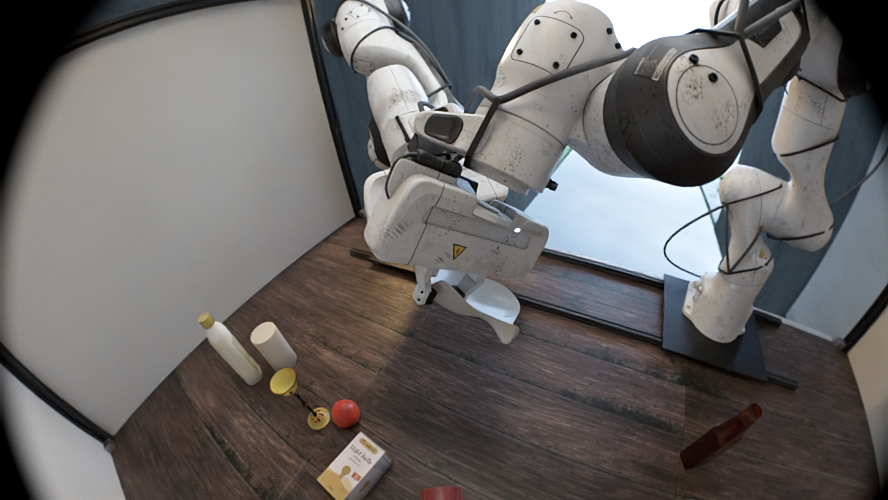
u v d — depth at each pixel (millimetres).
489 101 220
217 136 646
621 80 141
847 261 975
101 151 384
